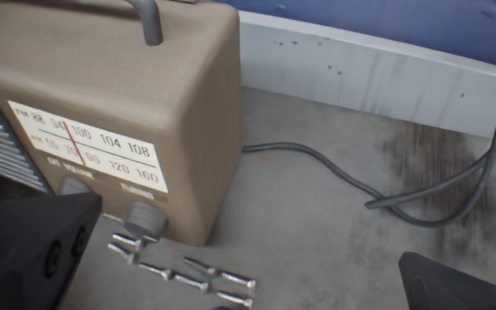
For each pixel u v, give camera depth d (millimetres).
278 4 424
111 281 293
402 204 376
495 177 405
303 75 434
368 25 420
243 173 385
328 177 391
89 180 273
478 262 335
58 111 218
